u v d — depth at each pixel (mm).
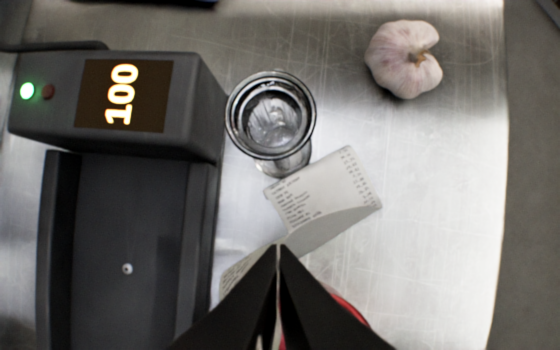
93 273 295
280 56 311
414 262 297
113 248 296
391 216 300
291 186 286
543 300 1148
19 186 315
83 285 295
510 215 1172
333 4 312
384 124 305
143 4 320
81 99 217
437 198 300
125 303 293
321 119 307
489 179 299
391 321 295
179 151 236
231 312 86
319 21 312
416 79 272
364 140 305
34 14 325
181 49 315
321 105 308
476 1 308
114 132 216
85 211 298
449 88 304
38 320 262
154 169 298
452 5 308
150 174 298
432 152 302
